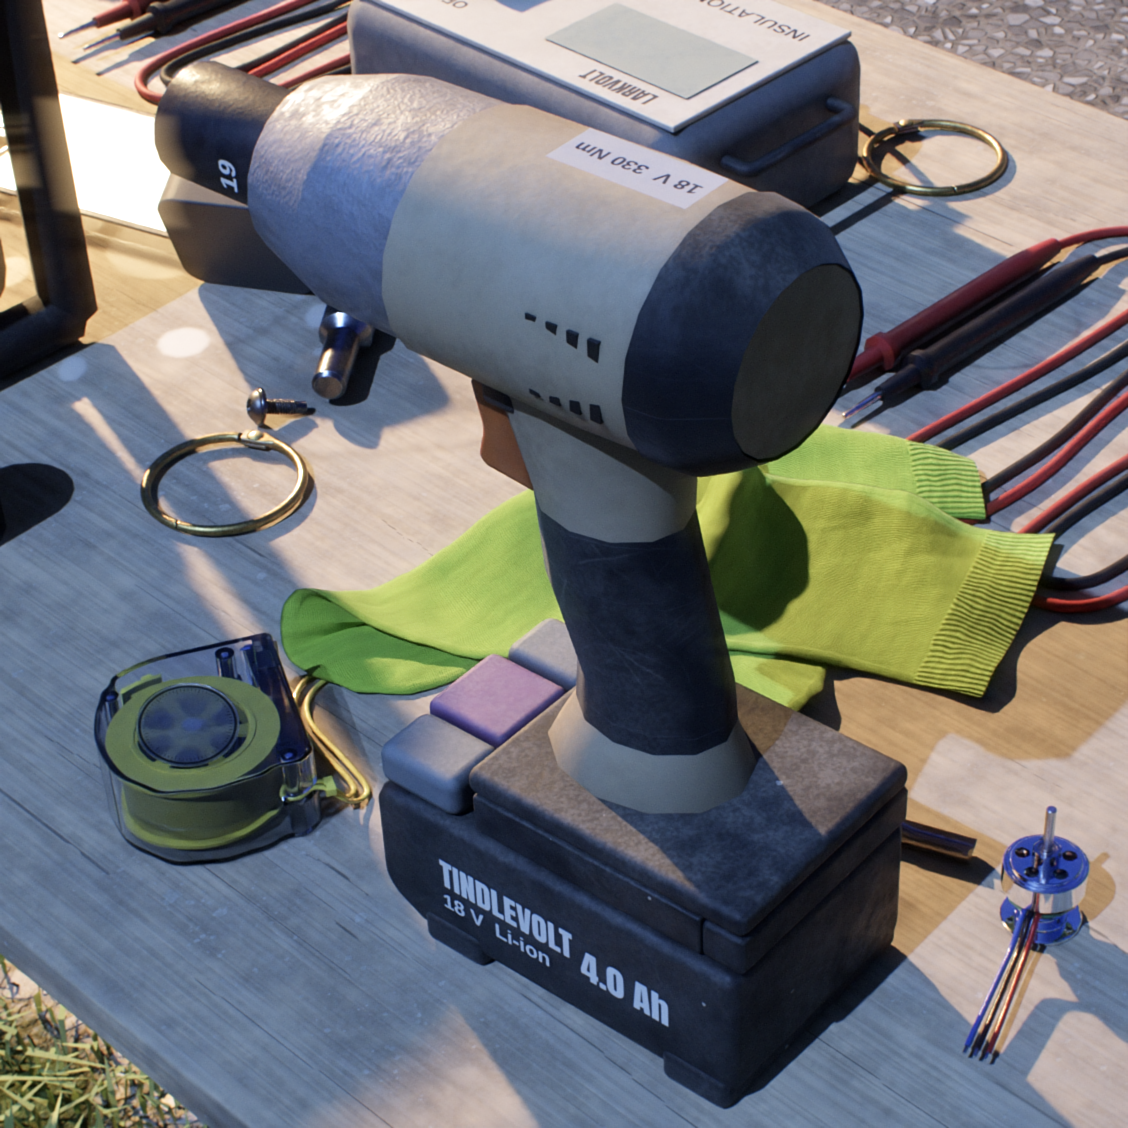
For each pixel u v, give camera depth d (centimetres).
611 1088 72.2
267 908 78.0
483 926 74.6
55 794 82.2
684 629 67.3
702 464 60.5
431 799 73.3
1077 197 107.3
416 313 62.9
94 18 120.9
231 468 95.2
